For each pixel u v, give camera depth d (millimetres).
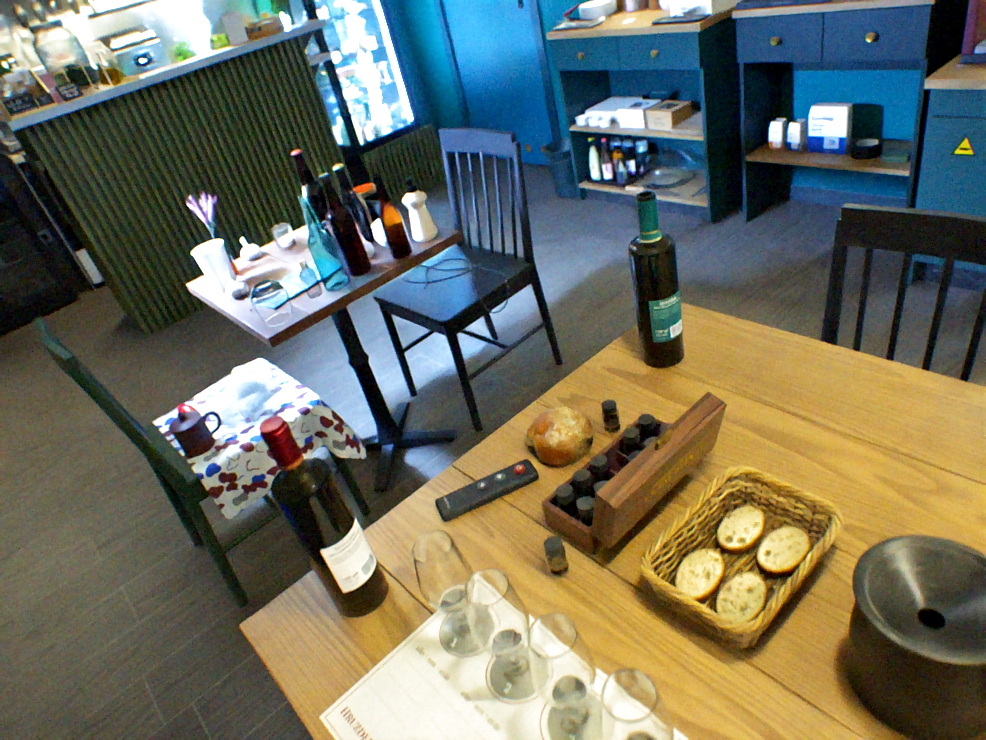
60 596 2158
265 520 1921
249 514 2280
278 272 1970
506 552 910
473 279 2309
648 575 760
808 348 1117
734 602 752
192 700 1730
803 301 2566
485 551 919
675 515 896
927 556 625
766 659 711
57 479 2724
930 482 846
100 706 1778
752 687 691
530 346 2740
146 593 2082
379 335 3102
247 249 2072
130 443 2824
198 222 3665
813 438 952
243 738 1611
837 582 765
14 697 1866
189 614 1972
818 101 2948
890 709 614
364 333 3151
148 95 3349
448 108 4948
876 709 632
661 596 784
